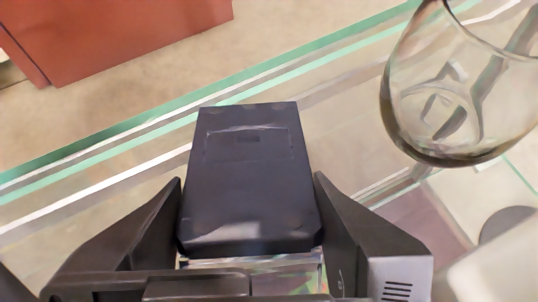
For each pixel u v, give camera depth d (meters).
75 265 0.121
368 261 0.120
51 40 1.293
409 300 0.124
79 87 1.469
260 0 1.637
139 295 0.116
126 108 1.421
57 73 1.411
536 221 0.190
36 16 1.203
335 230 0.155
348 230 0.137
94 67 1.466
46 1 1.180
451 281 0.181
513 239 0.186
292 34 1.551
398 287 0.122
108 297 0.116
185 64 1.501
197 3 1.446
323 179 0.181
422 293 0.123
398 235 0.131
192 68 1.492
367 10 1.595
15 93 1.466
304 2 1.625
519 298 0.173
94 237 0.137
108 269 0.118
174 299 0.105
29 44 1.268
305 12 1.600
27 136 1.382
